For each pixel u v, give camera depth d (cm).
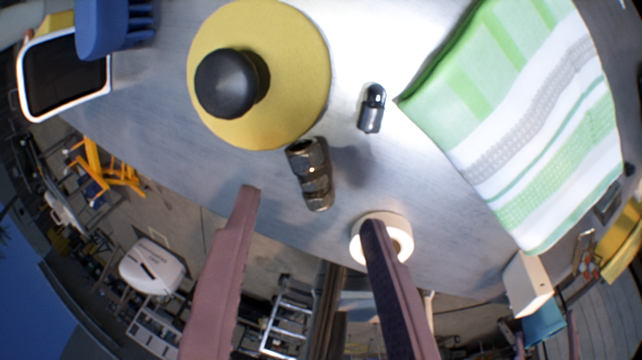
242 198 9.6
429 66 10.2
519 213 12.5
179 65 13.6
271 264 190.3
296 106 12.1
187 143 17.7
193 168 19.3
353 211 18.0
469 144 10.9
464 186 14.4
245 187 10.4
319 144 14.0
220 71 8.8
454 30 9.0
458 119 10.3
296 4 10.2
